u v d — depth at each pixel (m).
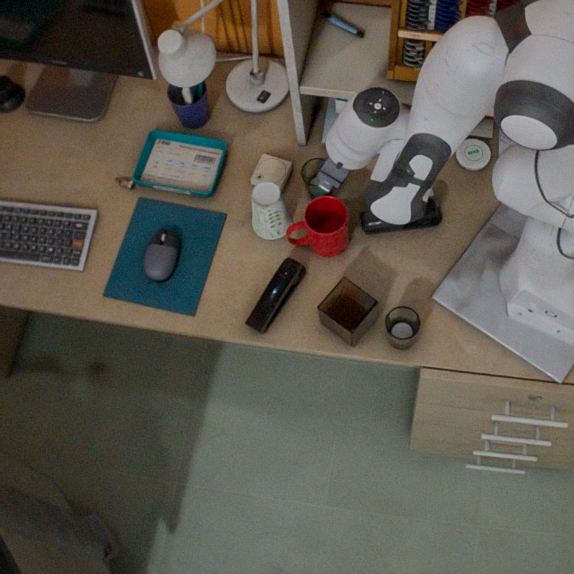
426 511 2.080
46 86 1.745
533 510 2.085
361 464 2.134
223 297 1.541
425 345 1.508
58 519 1.563
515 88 0.926
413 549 2.034
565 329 1.506
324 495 2.093
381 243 1.601
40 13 1.540
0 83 1.696
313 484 2.105
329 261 1.581
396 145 1.290
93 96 1.734
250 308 1.532
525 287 1.456
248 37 1.771
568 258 1.332
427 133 1.114
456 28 1.004
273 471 2.118
